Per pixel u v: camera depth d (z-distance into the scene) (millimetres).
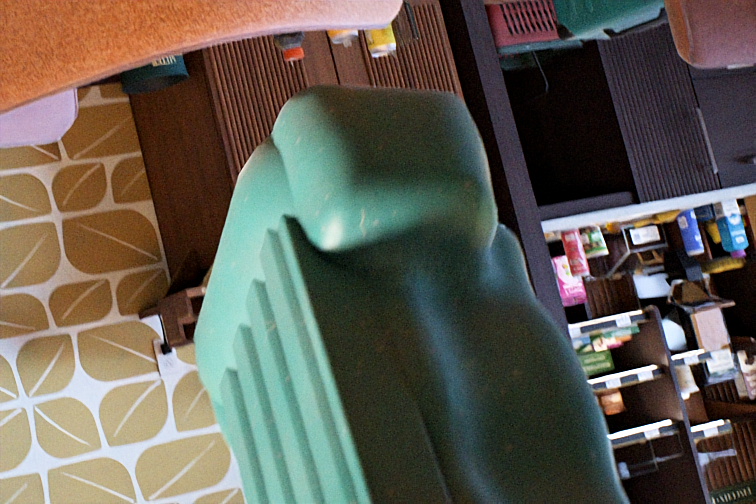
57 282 5169
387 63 5177
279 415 123
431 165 123
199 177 5052
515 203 5220
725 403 5860
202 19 2303
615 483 114
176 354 5272
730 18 3763
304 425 119
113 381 5168
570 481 113
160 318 5220
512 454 114
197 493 5194
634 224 5537
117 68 2356
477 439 114
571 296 5671
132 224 5312
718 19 3759
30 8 2401
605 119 5549
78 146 5300
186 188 5136
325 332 117
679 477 5468
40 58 2387
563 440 115
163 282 5310
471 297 124
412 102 127
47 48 2381
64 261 5194
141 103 5329
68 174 5265
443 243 123
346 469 110
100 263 5239
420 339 118
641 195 5465
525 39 5431
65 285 5177
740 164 5664
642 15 4063
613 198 5439
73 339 5148
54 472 5029
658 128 5563
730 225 5629
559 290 5731
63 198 5240
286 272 124
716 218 5678
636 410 5606
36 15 2395
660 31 5658
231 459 5265
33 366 5078
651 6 3988
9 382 5037
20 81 2409
